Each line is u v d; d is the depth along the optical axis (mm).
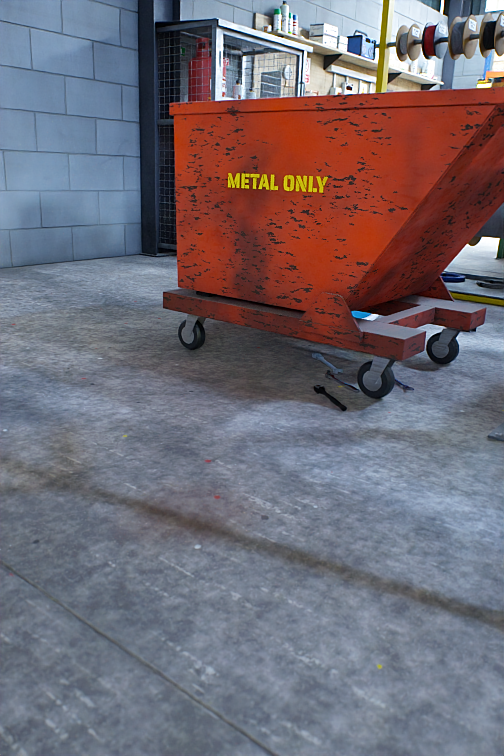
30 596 940
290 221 1797
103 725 727
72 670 804
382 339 1701
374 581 1003
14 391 1781
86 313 2752
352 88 6227
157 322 2637
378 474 1364
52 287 3307
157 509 1193
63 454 1405
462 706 770
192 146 1961
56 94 3866
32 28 3658
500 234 3303
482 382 2008
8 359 2070
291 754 699
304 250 1789
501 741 724
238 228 1918
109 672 803
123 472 1332
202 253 2031
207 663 824
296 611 928
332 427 1609
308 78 5724
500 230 3274
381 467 1397
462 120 1447
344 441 1527
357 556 1068
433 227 1751
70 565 1016
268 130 1777
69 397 1751
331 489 1292
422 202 1551
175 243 4762
